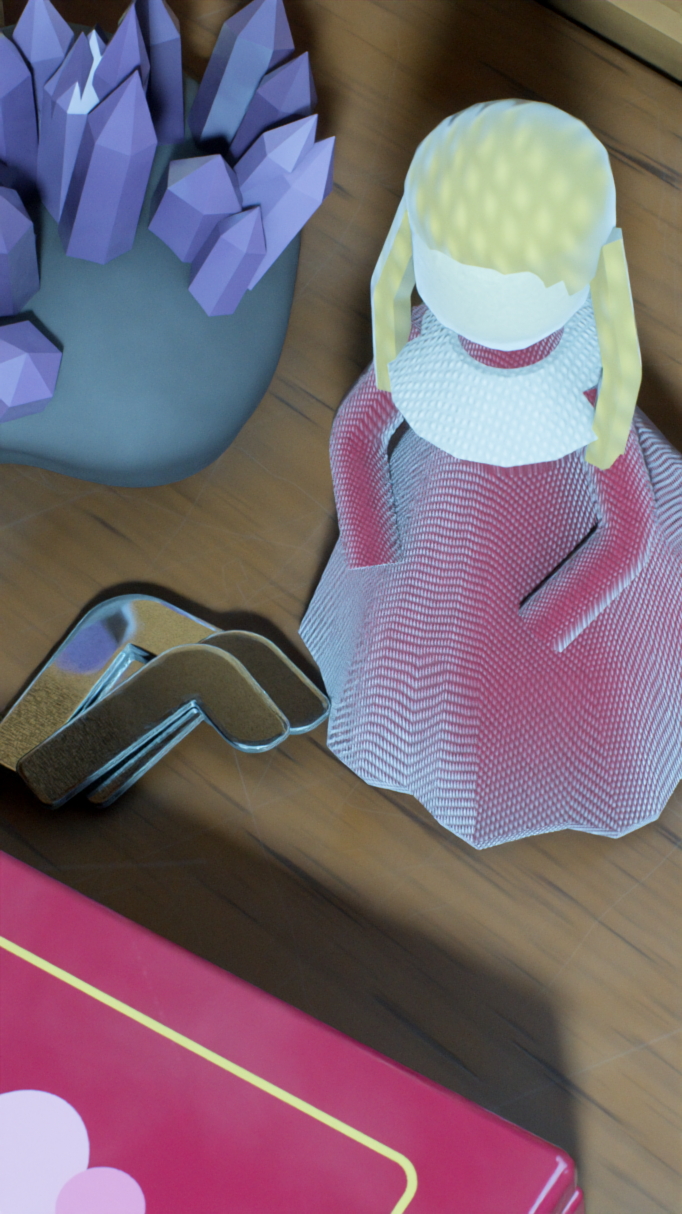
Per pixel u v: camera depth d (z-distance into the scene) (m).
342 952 0.689
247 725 0.709
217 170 0.730
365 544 0.663
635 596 0.668
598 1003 0.678
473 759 0.682
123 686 0.713
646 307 0.776
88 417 0.718
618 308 0.616
